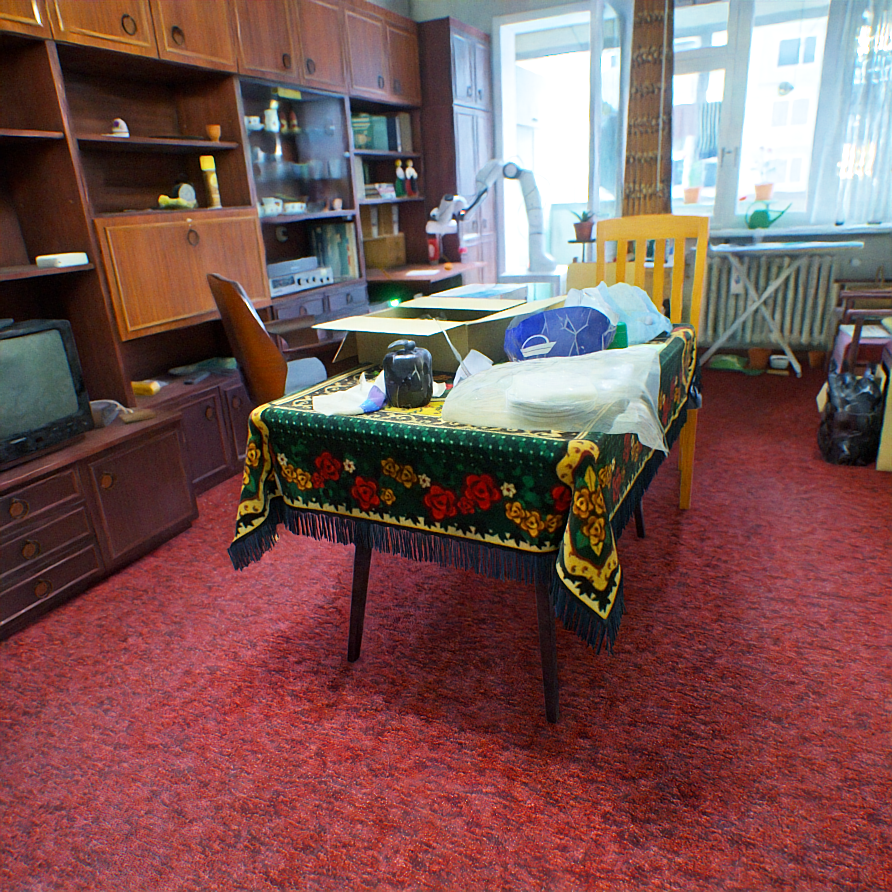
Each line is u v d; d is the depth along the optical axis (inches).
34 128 93.67
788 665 70.34
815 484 110.88
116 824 56.70
